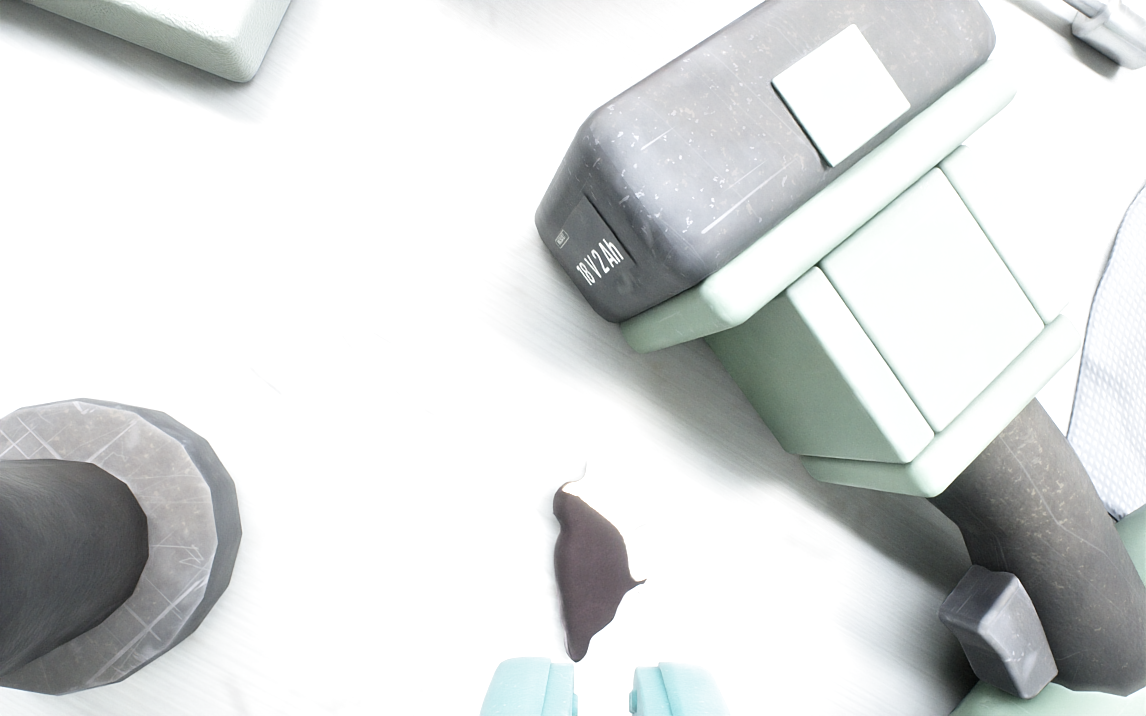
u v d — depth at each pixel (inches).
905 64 6.03
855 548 8.60
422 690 7.28
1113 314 9.95
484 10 8.46
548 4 8.66
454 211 8.04
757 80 5.65
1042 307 6.63
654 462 8.17
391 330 7.70
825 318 6.02
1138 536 8.15
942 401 6.23
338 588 7.23
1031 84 10.26
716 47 5.64
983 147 9.89
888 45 6.01
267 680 6.96
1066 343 6.71
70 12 7.03
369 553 7.34
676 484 8.19
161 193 7.36
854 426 6.43
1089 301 9.96
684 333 6.44
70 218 7.12
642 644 7.86
